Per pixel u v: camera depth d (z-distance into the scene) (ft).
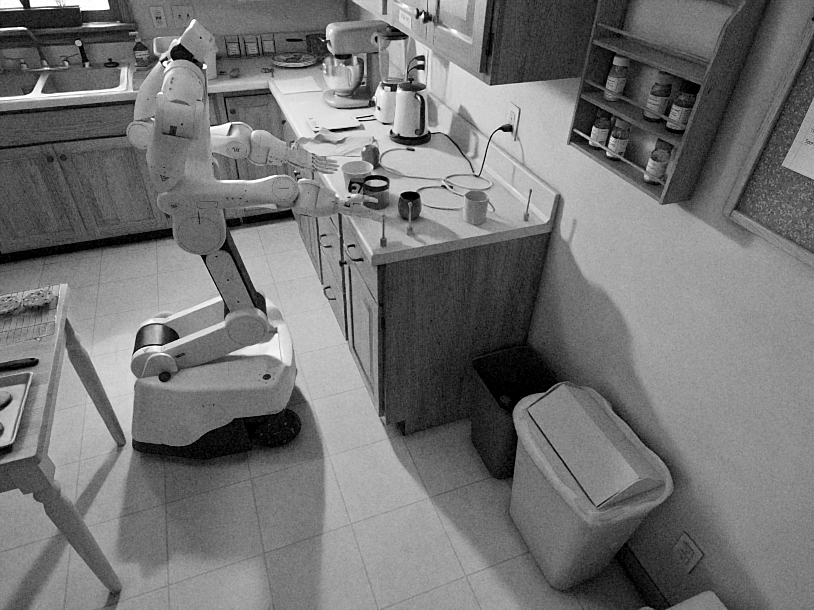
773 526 3.987
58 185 9.370
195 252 5.526
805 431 3.596
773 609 4.142
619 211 4.829
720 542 4.511
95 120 8.975
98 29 9.704
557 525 5.127
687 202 4.112
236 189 4.924
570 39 4.577
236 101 9.641
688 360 4.429
